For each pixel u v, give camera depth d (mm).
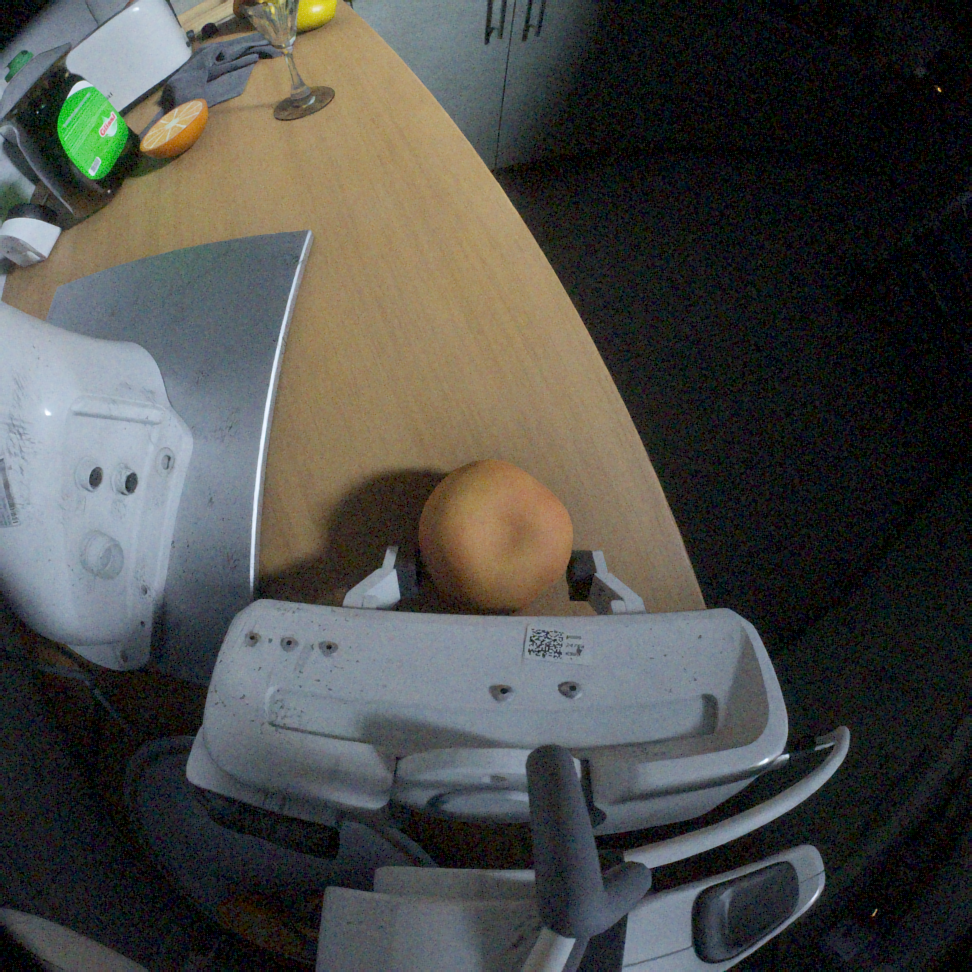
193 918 180
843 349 1278
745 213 1291
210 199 234
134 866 172
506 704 120
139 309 215
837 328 1284
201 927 177
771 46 559
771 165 1342
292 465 226
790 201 1327
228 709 108
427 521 176
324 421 229
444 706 120
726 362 1228
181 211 232
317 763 99
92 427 146
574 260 1218
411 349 234
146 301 216
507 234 243
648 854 58
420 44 553
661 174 1276
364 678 126
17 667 178
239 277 221
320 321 232
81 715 198
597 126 1019
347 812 99
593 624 146
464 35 557
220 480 213
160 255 219
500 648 138
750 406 1223
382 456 229
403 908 53
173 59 206
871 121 851
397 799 109
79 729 197
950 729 354
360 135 244
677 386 1209
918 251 805
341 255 236
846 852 323
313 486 226
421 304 236
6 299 212
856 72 526
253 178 237
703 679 124
